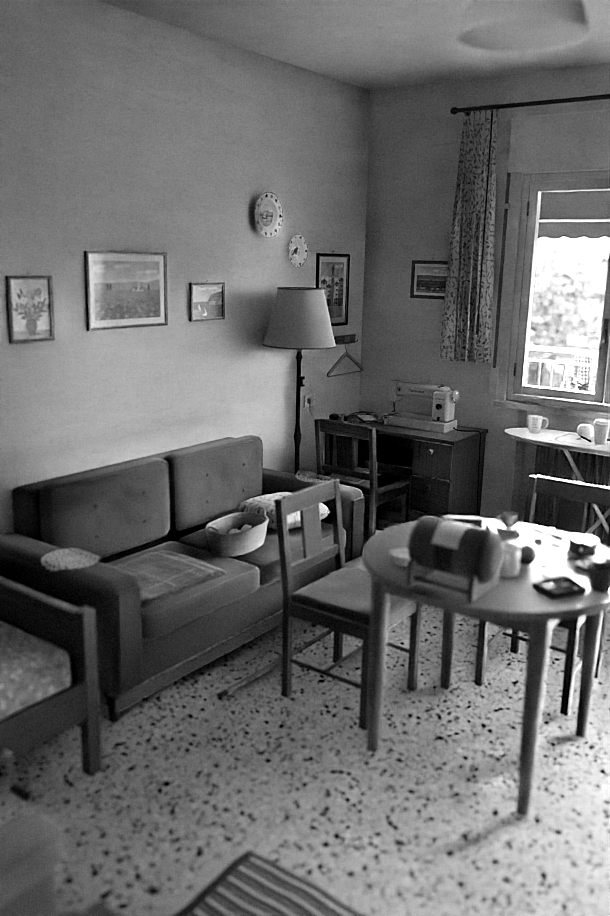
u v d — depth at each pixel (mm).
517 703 3443
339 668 3703
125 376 4024
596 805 2806
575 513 3628
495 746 3134
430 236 5247
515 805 2796
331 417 5372
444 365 5348
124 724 3224
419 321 5399
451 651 3507
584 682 3156
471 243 4994
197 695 3449
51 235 3564
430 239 5251
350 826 2674
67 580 3159
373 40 4106
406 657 3819
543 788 2890
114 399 3991
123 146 3800
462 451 4978
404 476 5151
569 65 4532
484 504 5352
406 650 3512
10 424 3545
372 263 5532
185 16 3766
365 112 5306
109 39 3647
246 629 4069
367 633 3128
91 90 3613
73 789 2827
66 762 2976
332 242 5236
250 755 3043
